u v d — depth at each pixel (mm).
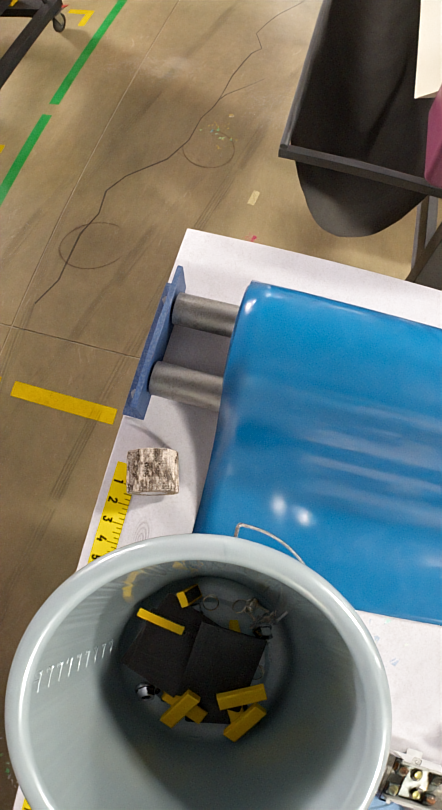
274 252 744
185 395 624
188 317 655
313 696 456
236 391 541
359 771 310
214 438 600
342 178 1330
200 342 699
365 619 587
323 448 571
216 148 1878
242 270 734
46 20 1946
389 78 1429
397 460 557
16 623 1349
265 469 609
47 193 1813
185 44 2090
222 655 518
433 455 538
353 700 354
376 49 1512
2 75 1806
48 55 2080
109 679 506
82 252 1729
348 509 610
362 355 514
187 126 1916
